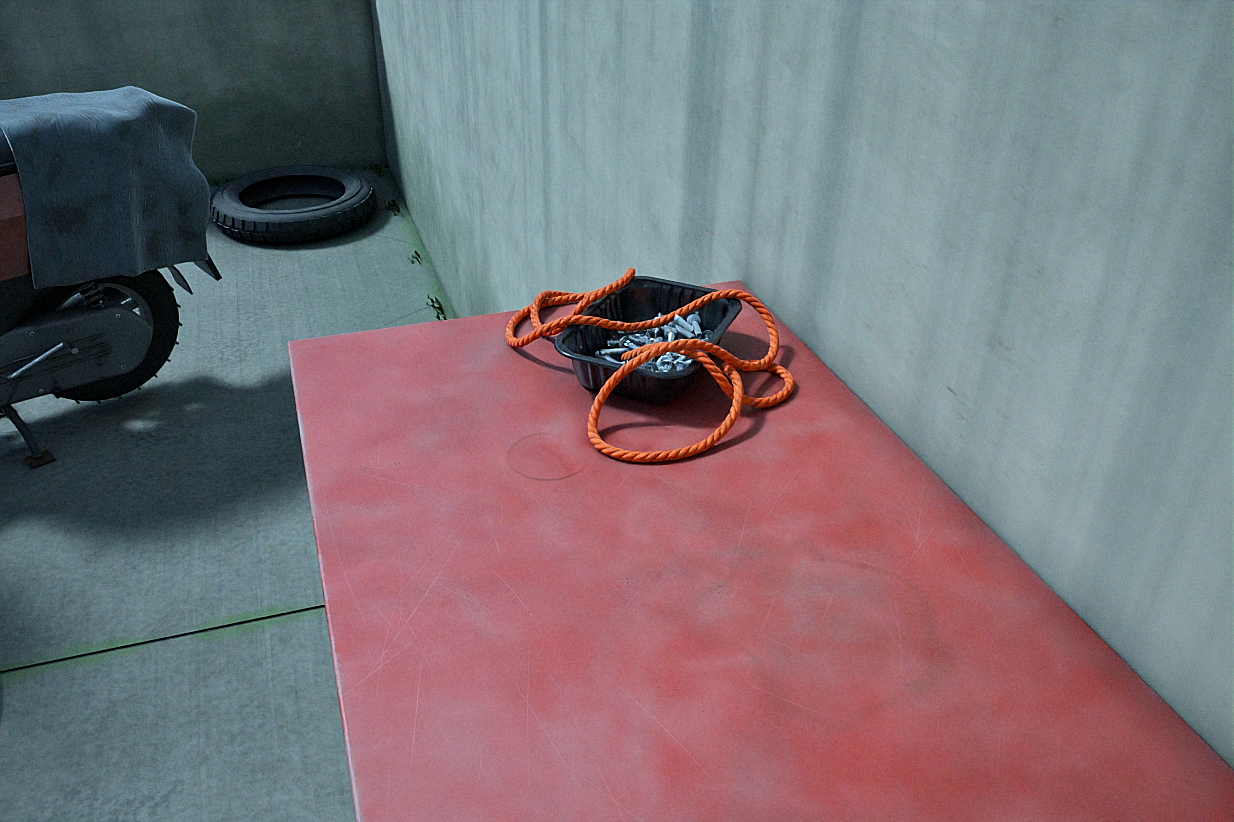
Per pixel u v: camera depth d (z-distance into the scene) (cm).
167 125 256.9
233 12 404.4
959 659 68.1
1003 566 76.0
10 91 394.0
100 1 388.3
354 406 93.2
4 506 247.4
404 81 358.9
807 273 102.1
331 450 87.4
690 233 129.7
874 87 85.8
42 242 240.4
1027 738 62.7
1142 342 62.9
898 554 77.0
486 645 68.6
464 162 273.0
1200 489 60.5
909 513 81.2
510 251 235.4
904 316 87.0
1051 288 69.7
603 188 161.1
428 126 322.9
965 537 78.8
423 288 350.4
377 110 440.9
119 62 400.7
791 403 94.7
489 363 100.1
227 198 385.8
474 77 242.6
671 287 105.5
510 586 73.5
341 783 182.6
